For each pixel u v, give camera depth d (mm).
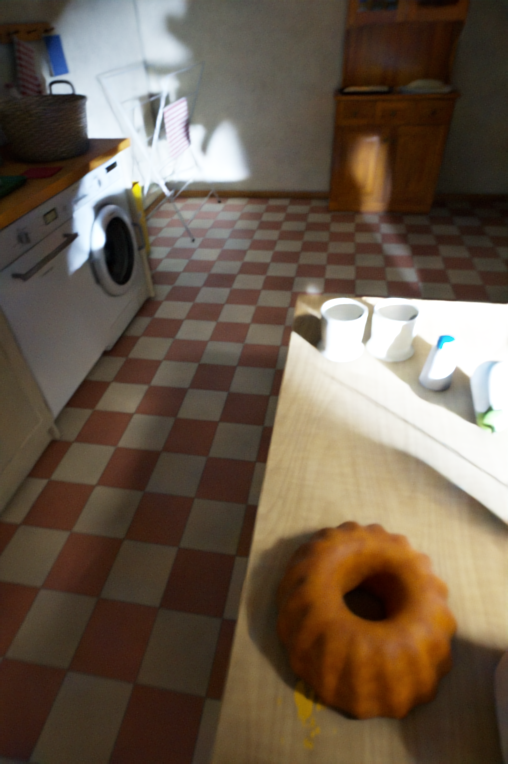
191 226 3671
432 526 661
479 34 3139
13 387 1553
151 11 3377
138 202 3003
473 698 497
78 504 1620
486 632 548
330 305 984
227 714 495
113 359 2293
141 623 1294
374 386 906
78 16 2693
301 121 3691
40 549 1489
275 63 3458
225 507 1583
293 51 3389
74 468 1750
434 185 3483
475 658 527
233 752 470
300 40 3337
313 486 724
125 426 1916
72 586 1387
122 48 3245
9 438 1555
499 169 3671
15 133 1796
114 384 2137
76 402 2049
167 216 3876
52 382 1782
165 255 3252
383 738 473
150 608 1326
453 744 467
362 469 747
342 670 463
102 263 2088
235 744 475
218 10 3304
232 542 1478
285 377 940
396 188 3546
